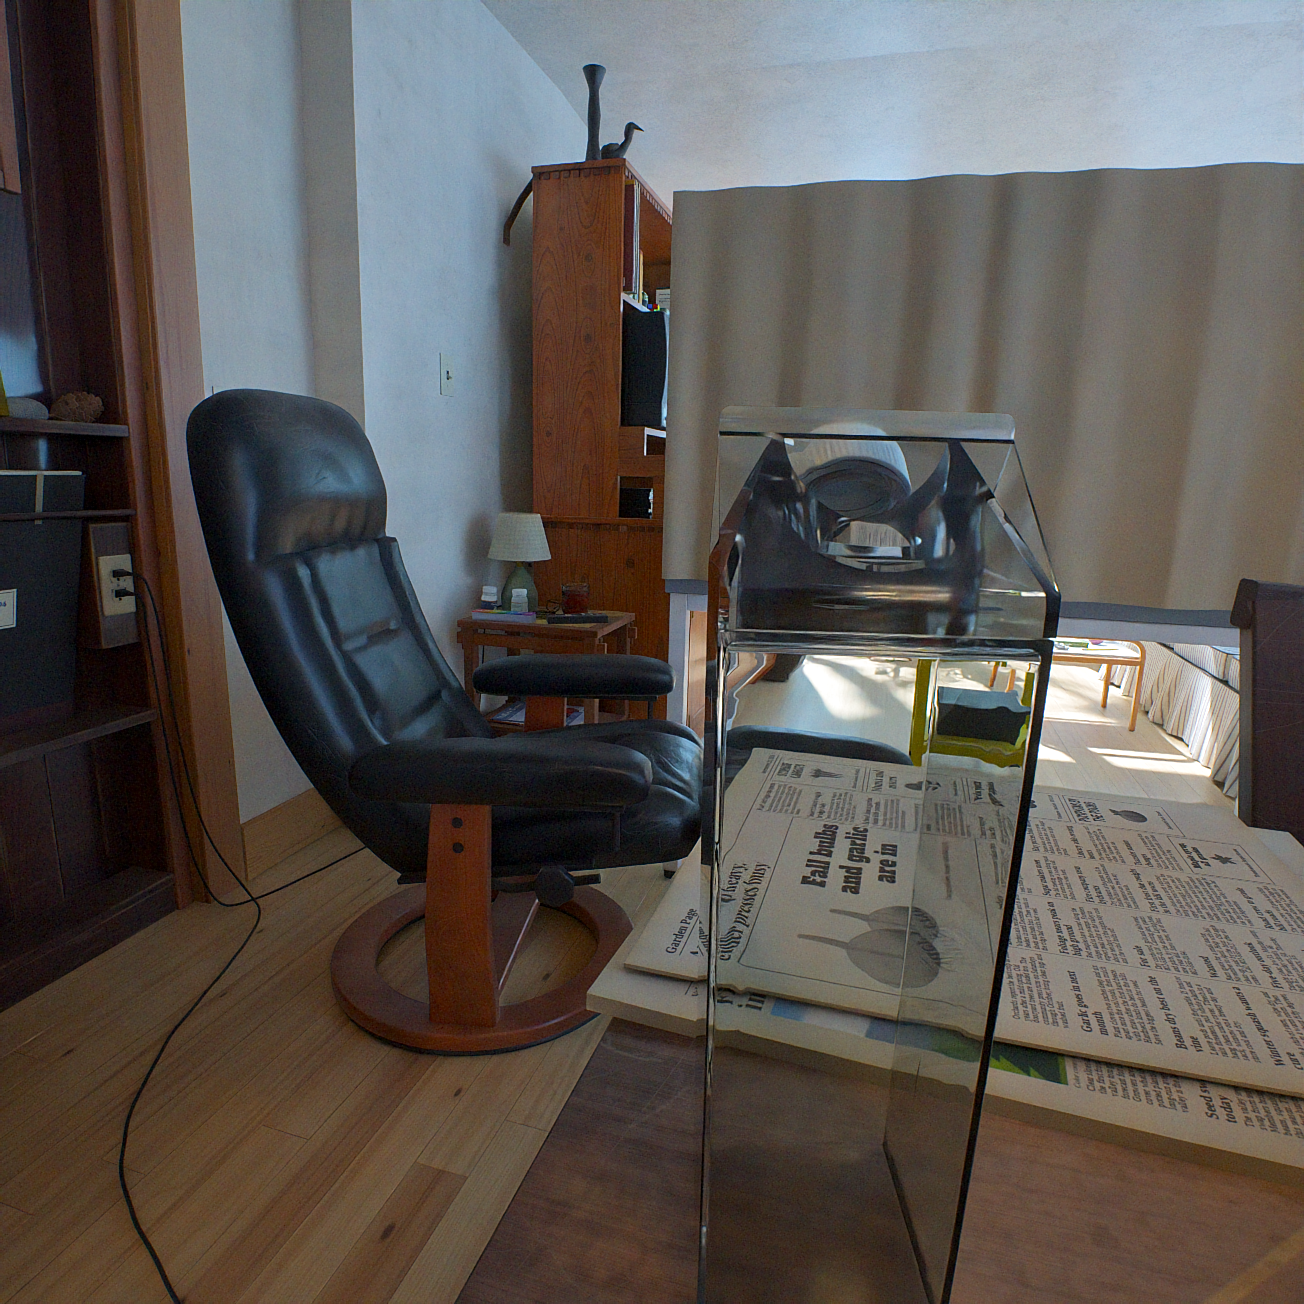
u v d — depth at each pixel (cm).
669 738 159.3
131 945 162.9
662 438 278.4
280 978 154.2
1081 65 253.2
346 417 152.1
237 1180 109.2
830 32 242.8
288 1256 98.5
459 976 129.9
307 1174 110.6
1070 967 31.6
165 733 163.1
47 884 158.5
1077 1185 23.0
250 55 171.3
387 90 194.8
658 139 317.7
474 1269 20.2
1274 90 258.2
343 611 139.4
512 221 257.0
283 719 126.2
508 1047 134.8
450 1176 111.3
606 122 306.3
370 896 185.5
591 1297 19.5
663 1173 23.2
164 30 149.3
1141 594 156.4
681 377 170.8
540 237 248.6
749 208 161.0
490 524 264.3
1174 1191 22.8
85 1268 95.5
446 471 236.1
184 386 161.9
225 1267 96.7
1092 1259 20.7
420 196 211.9
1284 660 48.3
